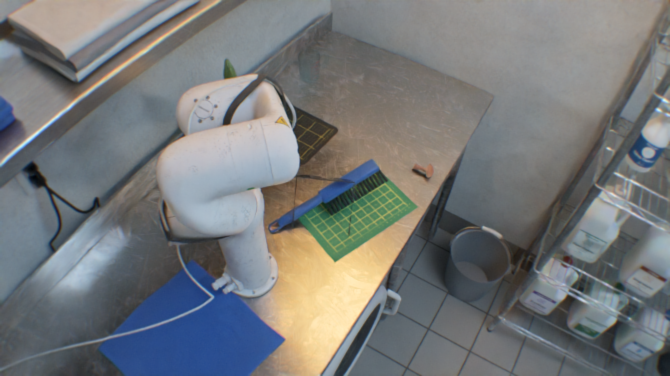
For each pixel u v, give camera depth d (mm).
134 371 893
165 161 517
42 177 825
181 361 916
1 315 873
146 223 1130
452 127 1388
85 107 600
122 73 634
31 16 617
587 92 1350
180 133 1274
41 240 967
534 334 1746
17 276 934
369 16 1625
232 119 613
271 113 564
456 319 1950
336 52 1602
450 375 1794
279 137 537
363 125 1376
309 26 1628
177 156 517
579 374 1788
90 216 1040
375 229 1146
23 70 625
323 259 1090
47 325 939
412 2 1489
